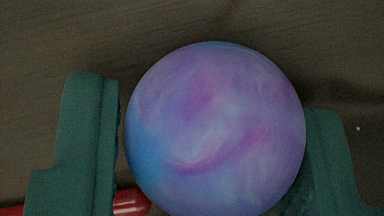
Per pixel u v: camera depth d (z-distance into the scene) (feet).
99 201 0.325
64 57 0.426
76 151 0.344
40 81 0.444
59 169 0.331
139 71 0.440
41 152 0.512
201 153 0.336
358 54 0.433
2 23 0.399
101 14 0.397
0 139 0.497
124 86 0.451
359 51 0.430
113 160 0.347
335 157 0.389
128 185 0.555
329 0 0.393
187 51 0.369
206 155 0.335
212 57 0.357
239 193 0.345
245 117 0.338
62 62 0.430
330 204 0.363
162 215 0.594
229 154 0.335
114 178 0.354
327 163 0.385
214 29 0.410
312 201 0.371
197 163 0.337
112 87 0.388
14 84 0.446
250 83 0.347
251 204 0.354
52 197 0.316
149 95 0.357
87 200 0.320
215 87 0.342
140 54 0.426
